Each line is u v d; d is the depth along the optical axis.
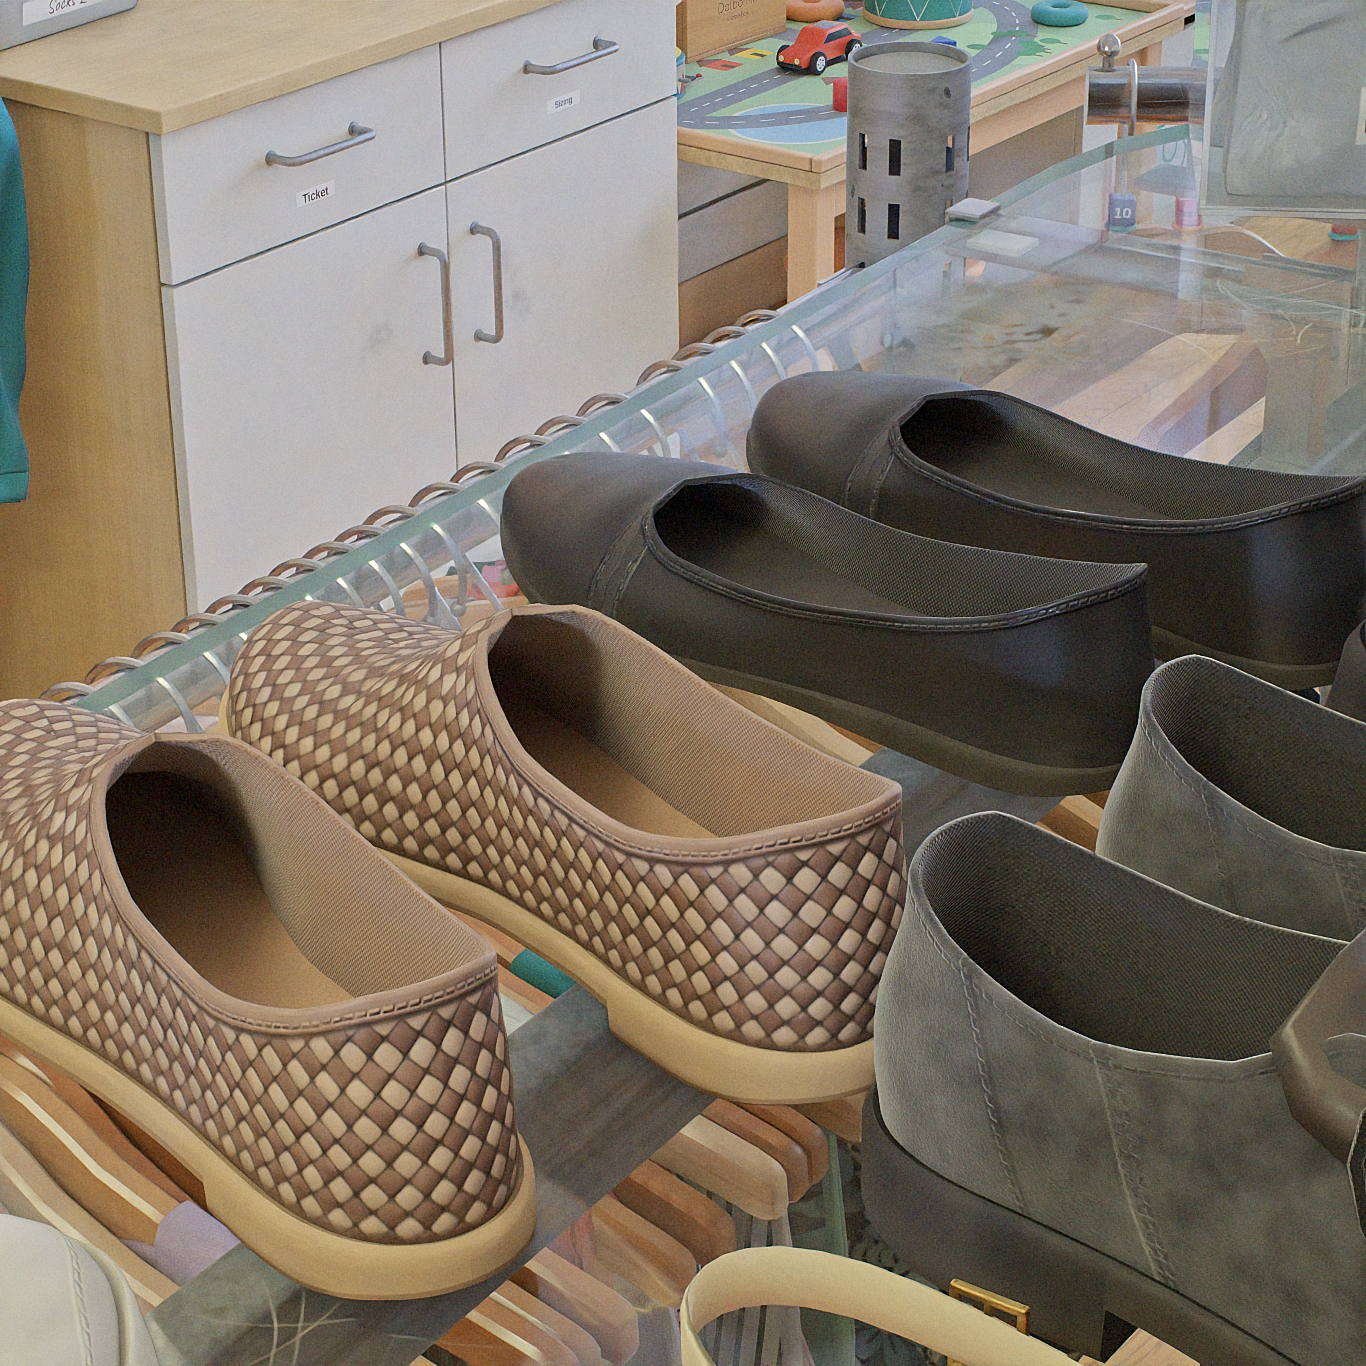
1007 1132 0.667
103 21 3.568
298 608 0.918
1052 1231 0.668
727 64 4.424
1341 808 0.778
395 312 3.647
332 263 3.540
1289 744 0.775
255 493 3.537
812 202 4.030
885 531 0.978
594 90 3.833
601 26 3.812
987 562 0.948
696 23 4.416
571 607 0.835
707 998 0.754
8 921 0.775
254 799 0.786
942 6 4.565
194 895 0.829
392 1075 0.671
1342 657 0.891
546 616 0.835
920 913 0.672
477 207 3.715
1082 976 0.719
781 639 0.932
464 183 3.685
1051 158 4.905
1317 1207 0.627
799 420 1.072
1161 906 0.700
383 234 3.596
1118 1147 0.650
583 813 0.769
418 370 3.705
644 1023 0.770
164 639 1.147
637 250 3.983
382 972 0.753
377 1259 0.683
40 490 3.597
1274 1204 0.633
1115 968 0.714
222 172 3.367
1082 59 4.428
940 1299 0.596
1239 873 0.731
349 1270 0.686
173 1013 0.716
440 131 3.628
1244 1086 0.633
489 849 0.819
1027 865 0.705
